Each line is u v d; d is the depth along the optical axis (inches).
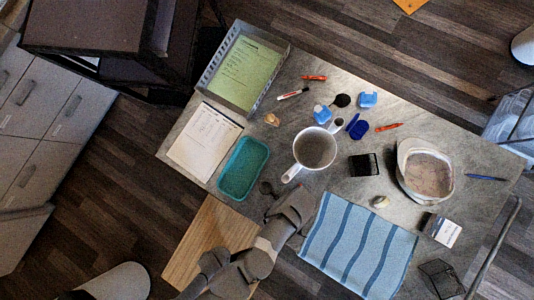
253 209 36.52
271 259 20.76
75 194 80.42
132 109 81.83
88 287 57.56
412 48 71.27
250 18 80.24
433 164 33.42
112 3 38.23
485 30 69.03
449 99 67.82
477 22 69.65
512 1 69.07
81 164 81.68
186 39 52.61
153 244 74.23
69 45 38.28
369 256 33.20
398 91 70.12
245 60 39.87
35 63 55.31
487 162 32.89
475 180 32.79
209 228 40.77
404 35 72.14
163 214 75.11
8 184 64.14
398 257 32.68
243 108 38.76
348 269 33.35
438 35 70.71
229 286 18.18
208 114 39.42
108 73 54.24
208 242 40.47
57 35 38.87
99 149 81.50
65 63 47.59
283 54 36.59
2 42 48.13
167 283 71.94
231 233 40.13
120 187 78.46
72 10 39.14
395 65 71.29
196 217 41.36
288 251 68.32
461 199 32.71
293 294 66.55
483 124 65.69
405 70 70.67
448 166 31.47
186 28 52.99
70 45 38.25
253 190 36.92
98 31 37.87
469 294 32.05
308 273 66.75
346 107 36.66
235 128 38.43
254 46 39.99
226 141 38.34
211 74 40.24
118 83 53.35
